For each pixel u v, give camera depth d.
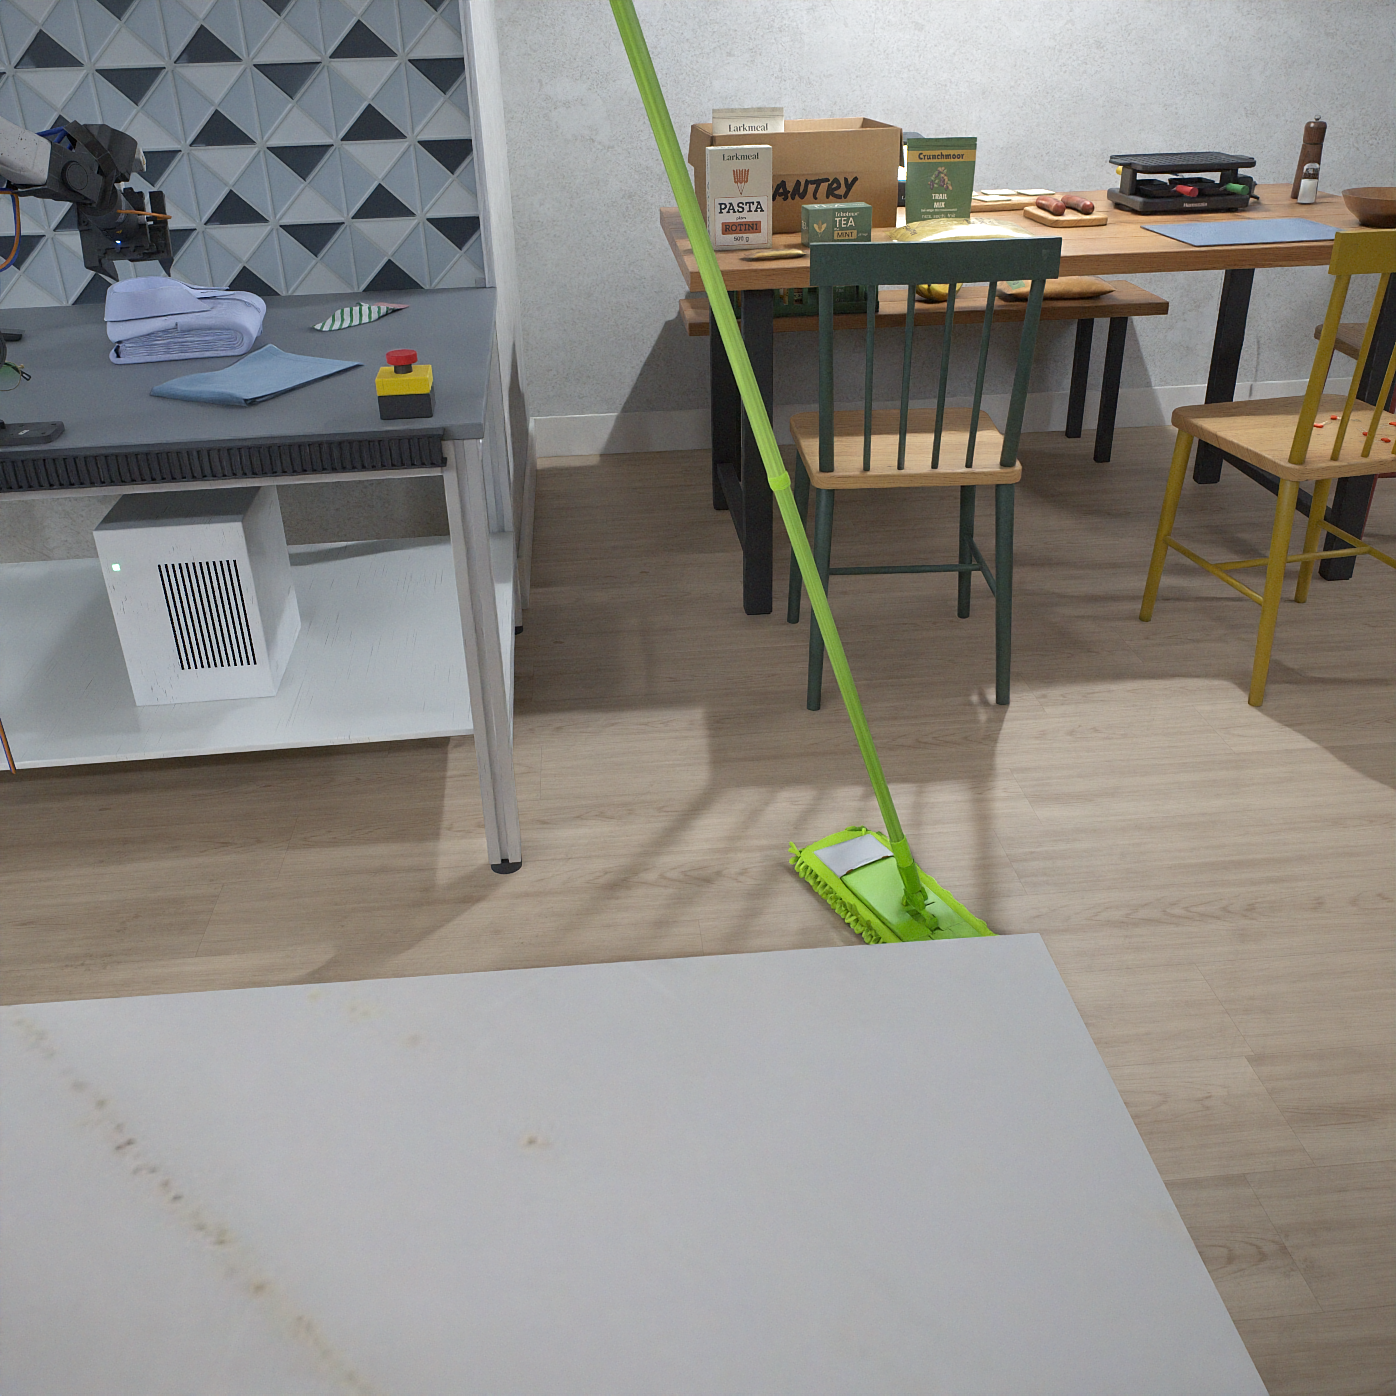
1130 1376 0.366
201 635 2.024
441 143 2.420
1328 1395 1.258
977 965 0.522
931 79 3.560
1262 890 1.963
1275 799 2.182
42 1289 0.400
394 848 2.119
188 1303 0.394
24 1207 0.427
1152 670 2.606
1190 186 2.954
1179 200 2.901
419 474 1.741
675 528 3.375
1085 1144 0.440
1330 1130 1.549
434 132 2.410
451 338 2.147
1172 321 3.926
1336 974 1.793
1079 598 2.923
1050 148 3.668
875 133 2.760
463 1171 0.436
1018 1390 0.363
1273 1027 1.705
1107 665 2.630
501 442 2.630
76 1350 0.381
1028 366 2.209
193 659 2.041
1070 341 3.927
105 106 2.331
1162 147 3.693
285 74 2.339
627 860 2.073
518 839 2.023
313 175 2.420
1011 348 3.921
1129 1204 0.417
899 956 0.528
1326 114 3.691
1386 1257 1.393
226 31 2.299
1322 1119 1.564
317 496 2.799
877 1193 0.424
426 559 2.589
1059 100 3.612
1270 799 2.182
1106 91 3.612
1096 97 3.617
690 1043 0.487
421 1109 0.461
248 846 2.135
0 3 2.242
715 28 3.457
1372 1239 1.413
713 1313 0.387
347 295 2.495
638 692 2.578
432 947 1.893
